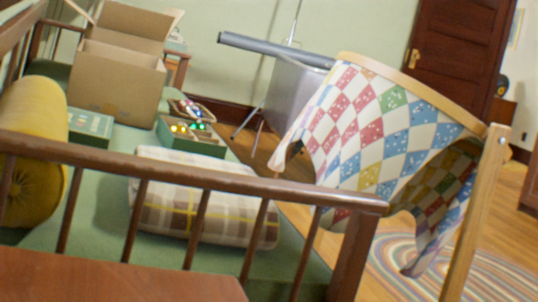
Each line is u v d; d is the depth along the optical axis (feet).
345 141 3.973
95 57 5.661
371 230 3.251
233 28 14.676
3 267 2.106
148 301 2.173
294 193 3.056
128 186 4.035
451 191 4.512
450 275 3.482
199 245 3.323
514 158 20.750
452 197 4.435
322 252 7.480
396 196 5.066
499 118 21.132
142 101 5.786
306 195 3.079
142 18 7.063
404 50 16.274
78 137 4.638
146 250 3.101
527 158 20.144
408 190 5.017
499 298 7.120
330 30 15.513
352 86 4.226
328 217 3.721
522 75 21.626
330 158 4.063
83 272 2.257
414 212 4.613
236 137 13.416
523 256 9.215
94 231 3.116
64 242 2.757
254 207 3.466
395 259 7.775
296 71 10.169
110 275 2.297
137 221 2.868
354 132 3.935
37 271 2.156
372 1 15.862
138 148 4.077
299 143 5.240
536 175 12.363
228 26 14.633
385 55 16.087
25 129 2.911
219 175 2.982
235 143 12.766
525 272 8.355
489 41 16.447
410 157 3.642
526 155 20.231
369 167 3.721
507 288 7.526
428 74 15.952
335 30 15.559
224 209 3.390
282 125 10.074
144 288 2.268
